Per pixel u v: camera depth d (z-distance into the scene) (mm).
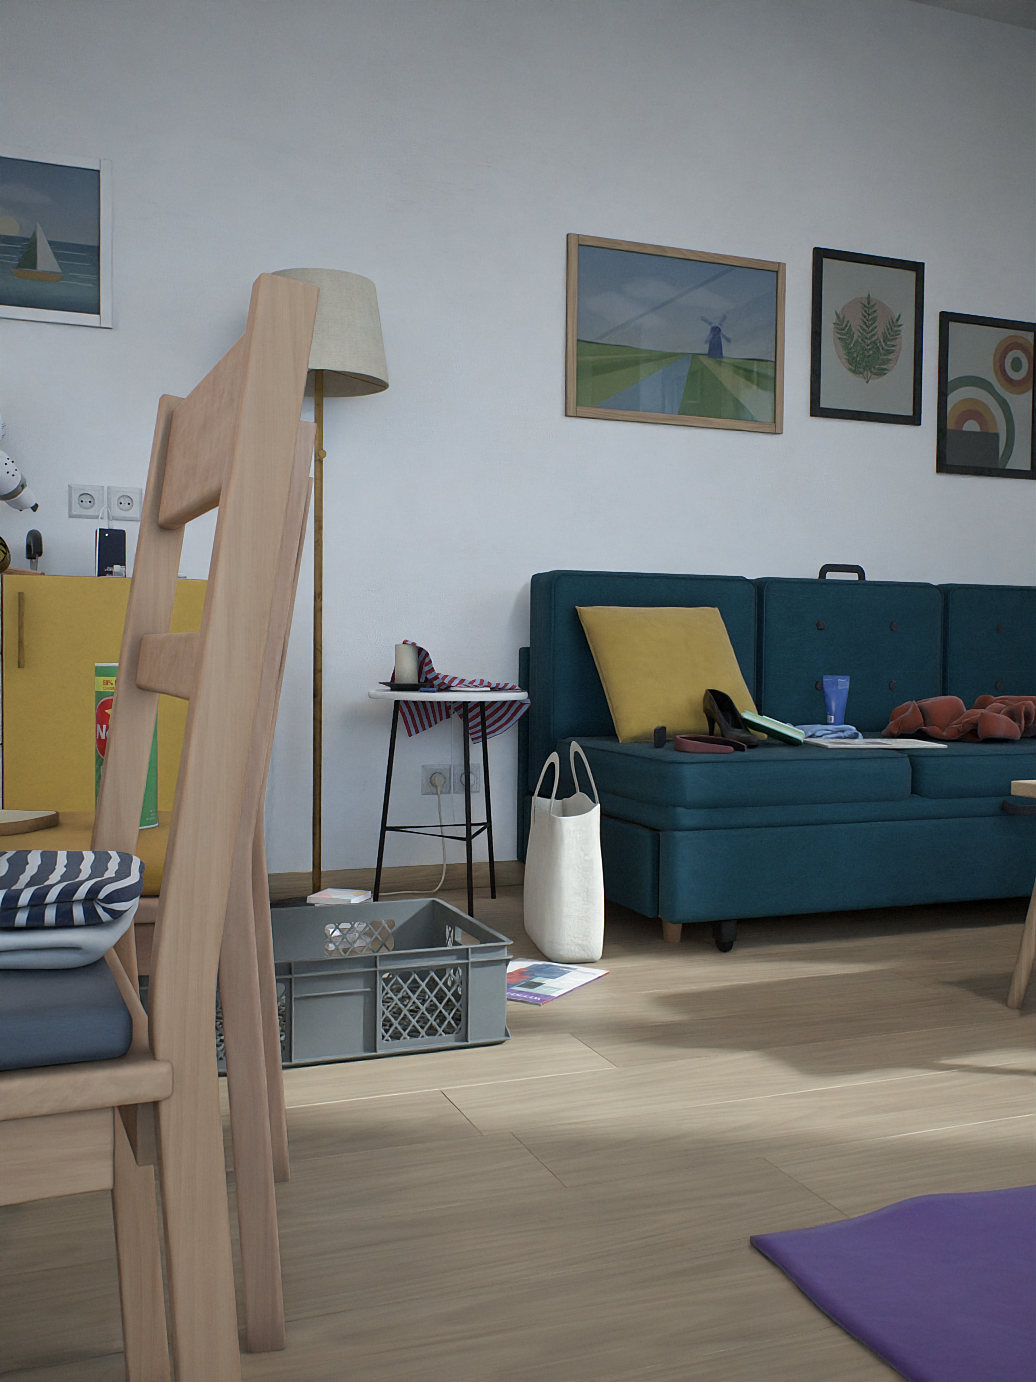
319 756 3148
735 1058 2061
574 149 3542
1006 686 3850
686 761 2709
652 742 3121
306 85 3267
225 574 712
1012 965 2695
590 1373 1160
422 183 3388
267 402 718
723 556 3759
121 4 3098
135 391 3142
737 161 3729
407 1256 1379
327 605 3335
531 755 3434
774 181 3777
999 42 4057
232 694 716
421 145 3383
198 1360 721
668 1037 2169
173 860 708
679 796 2703
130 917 860
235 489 713
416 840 3446
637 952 2777
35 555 2920
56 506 3085
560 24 3514
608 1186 1564
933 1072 2002
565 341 3552
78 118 3072
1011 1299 1288
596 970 2597
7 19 3008
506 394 3495
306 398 3296
